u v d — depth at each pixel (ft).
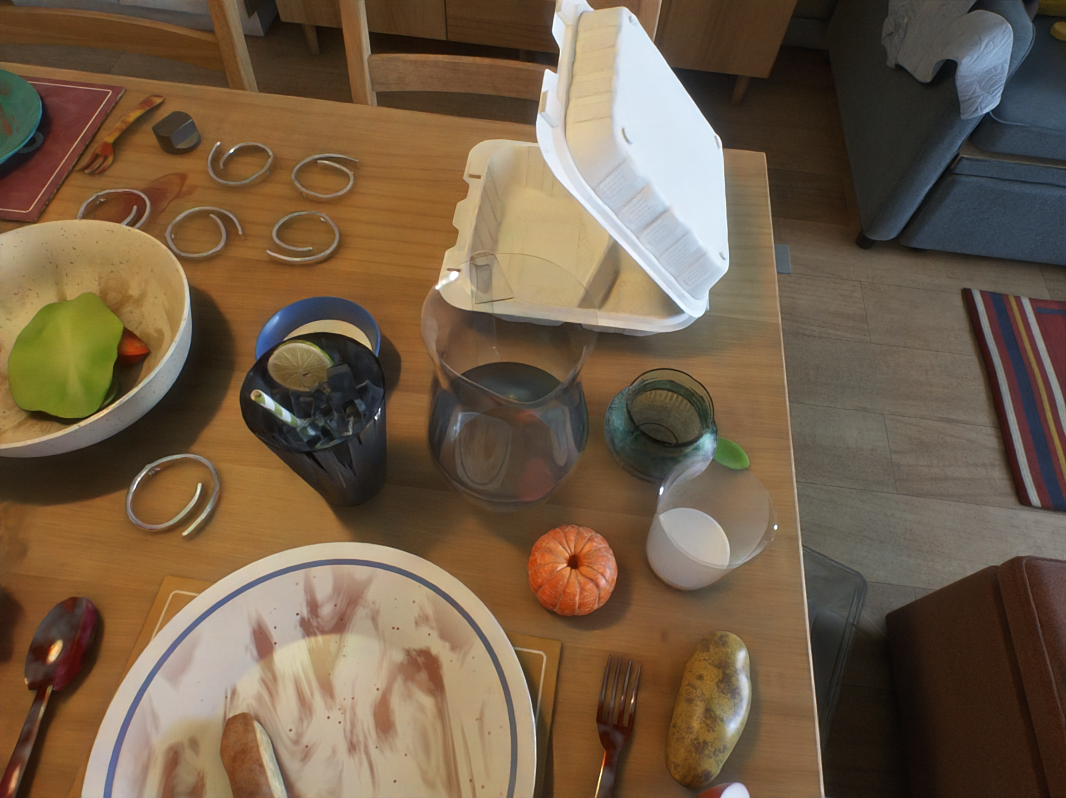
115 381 1.820
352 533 1.697
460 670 1.485
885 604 4.155
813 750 1.496
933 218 5.219
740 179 2.455
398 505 1.742
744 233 2.314
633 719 1.500
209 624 1.494
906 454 4.710
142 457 1.773
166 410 1.848
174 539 1.666
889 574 4.255
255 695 1.460
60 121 2.404
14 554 1.625
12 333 1.871
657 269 1.713
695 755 1.388
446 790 1.380
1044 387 5.047
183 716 1.415
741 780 1.459
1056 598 2.897
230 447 1.801
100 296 1.949
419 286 2.119
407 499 1.751
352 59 2.889
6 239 1.816
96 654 1.522
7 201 2.194
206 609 1.502
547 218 2.292
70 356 1.809
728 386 1.985
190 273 2.099
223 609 1.510
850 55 6.159
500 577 1.659
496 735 1.413
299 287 2.093
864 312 5.358
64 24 3.002
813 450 4.688
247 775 1.324
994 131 4.542
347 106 2.552
